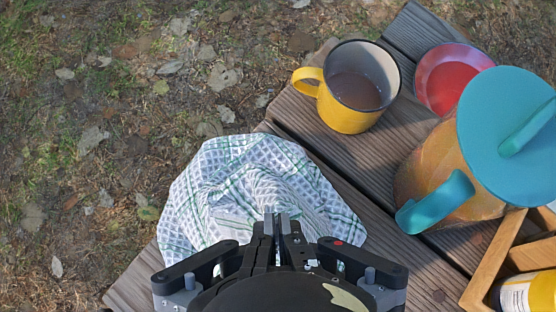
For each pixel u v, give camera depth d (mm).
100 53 1395
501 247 483
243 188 408
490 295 491
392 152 552
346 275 235
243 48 1425
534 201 322
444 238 523
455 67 939
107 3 1453
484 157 329
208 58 1407
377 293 209
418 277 508
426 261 514
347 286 204
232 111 1357
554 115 314
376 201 544
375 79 561
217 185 471
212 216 405
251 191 409
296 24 1462
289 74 1406
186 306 202
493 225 531
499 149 326
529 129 307
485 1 1547
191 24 1440
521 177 325
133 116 1339
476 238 524
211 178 480
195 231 484
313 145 550
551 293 371
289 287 155
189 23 1440
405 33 966
